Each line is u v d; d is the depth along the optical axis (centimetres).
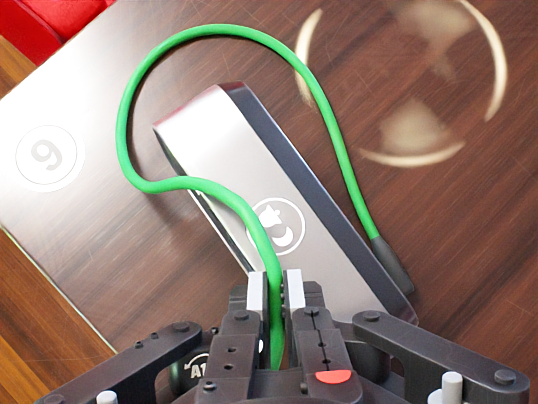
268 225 27.9
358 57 37.8
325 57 37.7
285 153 28.9
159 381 33.7
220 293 34.7
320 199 28.5
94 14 43.7
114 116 36.7
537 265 35.4
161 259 35.0
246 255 27.7
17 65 148.8
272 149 28.7
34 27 46.3
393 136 36.8
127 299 34.5
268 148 28.7
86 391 16.9
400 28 38.3
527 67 37.9
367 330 19.4
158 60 37.5
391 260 34.1
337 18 38.3
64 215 35.4
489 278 35.2
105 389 17.0
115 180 35.9
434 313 34.8
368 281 27.6
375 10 38.5
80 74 37.2
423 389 17.9
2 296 137.6
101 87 37.0
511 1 38.8
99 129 36.5
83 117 36.6
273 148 28.8
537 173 36.6
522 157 36.7
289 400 11.5
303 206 28.2
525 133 37.1
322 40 38.0
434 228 35.8
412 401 18.4
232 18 38.1
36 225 35.3
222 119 28.9
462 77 37.7
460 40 38.2
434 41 38.1
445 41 38.2
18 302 137.4
